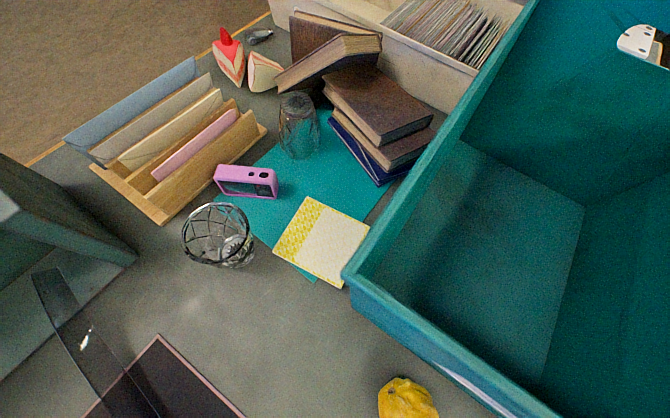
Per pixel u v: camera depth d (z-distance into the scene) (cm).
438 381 35.8
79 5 195.6
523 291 41.5
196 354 35.4
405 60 54.1
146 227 42.6
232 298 38.7
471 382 18.7
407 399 29.9
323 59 42.8
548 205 48.9
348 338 37.4
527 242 45.3
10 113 148.1
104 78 164.7
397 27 54.7
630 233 37.9
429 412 29.8
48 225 27.1
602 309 34.6
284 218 44.6
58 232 28.3
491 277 42.1
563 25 34.3
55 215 29.2
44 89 157.5
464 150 53.5
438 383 35.7
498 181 50.6
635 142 38.4
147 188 41.6
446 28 55.4
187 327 36.7
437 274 41.8
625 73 34.1
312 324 37.9
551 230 46.6
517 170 51.9
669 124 35.0
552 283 42.4
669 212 34.8
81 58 171.2
